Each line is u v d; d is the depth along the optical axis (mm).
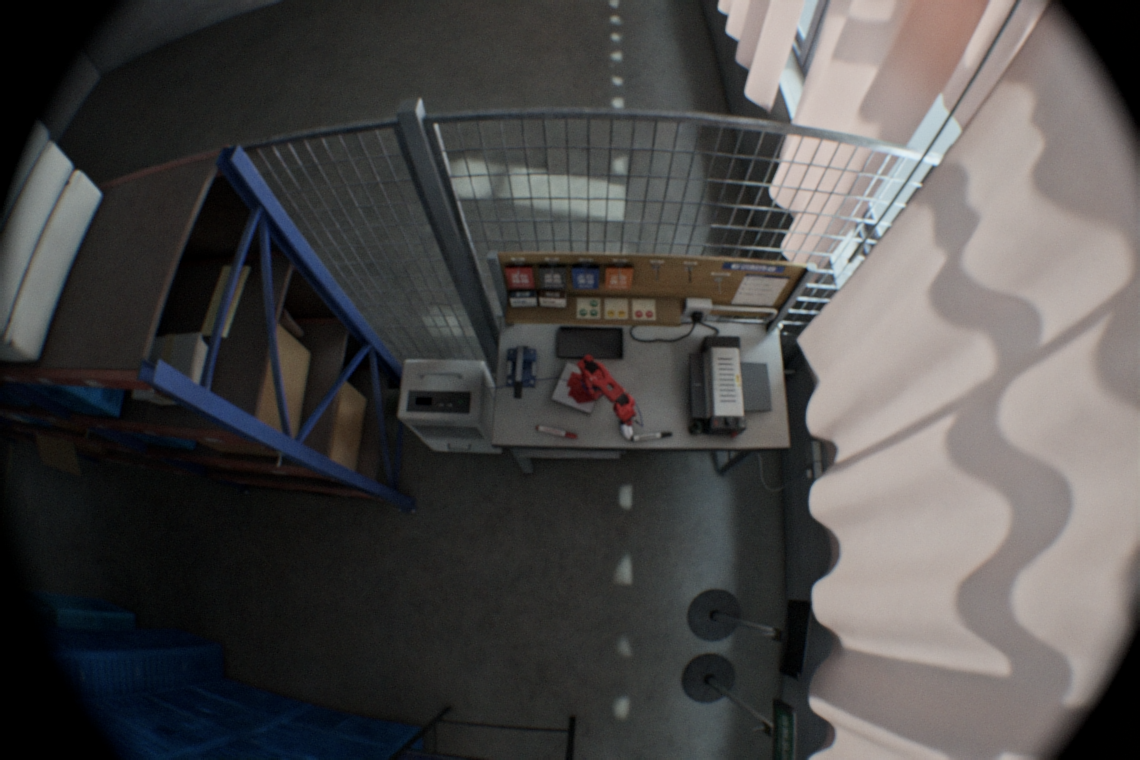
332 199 3182
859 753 1209
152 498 2476
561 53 3673
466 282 1779
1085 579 511
